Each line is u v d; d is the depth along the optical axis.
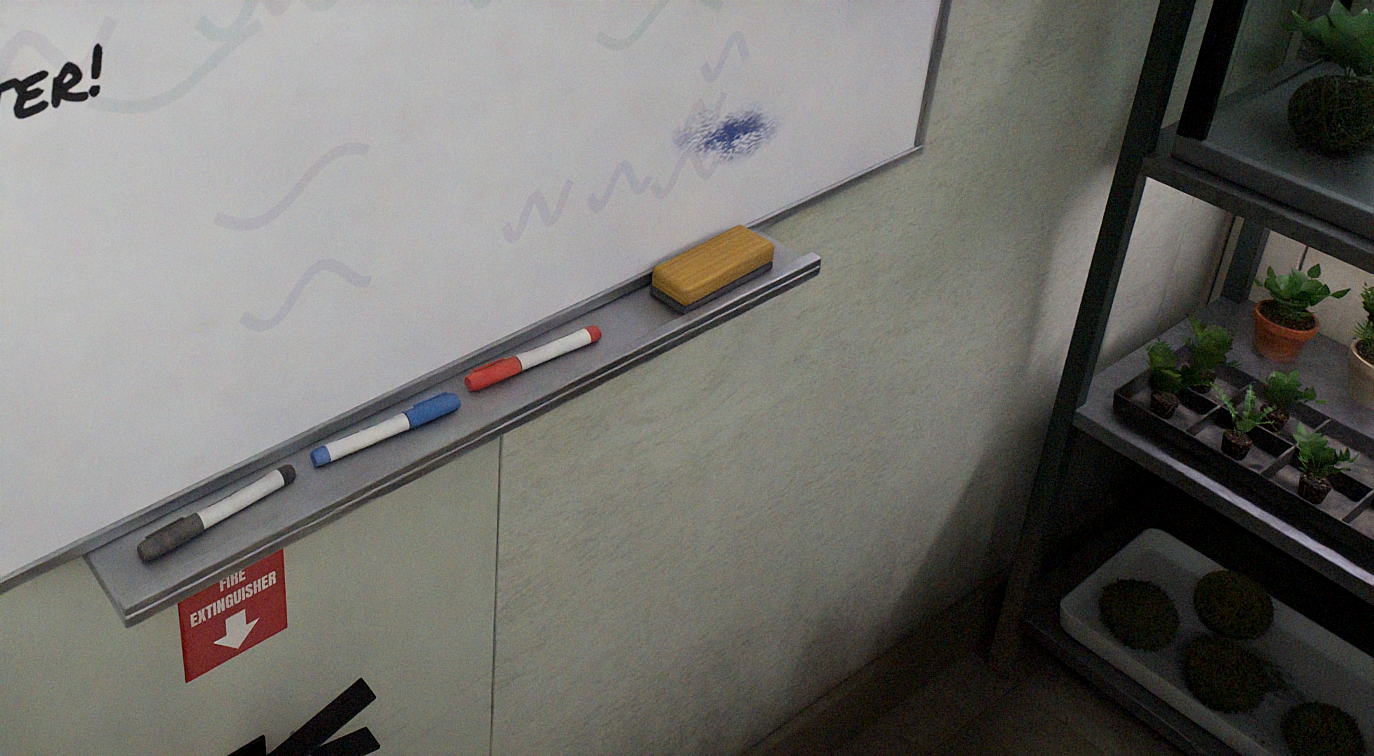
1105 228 1.609
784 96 1.239
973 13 1.378
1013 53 1.448
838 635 1.748
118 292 0.919
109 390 0.946
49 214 0.866
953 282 1.566
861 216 1.409
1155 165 1.539
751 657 1.642
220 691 1.146
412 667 1.280
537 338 1.171
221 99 0.905
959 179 1.487
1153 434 1.667
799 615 1.669
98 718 1.080
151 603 0.941
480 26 1.006
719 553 1.510
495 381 1.118
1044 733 1.849
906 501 1.710
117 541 0.995
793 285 1.228
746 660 1.638
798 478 1.543
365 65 0.961
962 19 1.372
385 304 1.062
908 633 1.862
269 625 1.145
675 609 1.503
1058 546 1.996
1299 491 1.560
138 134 0.880
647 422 1.341
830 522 1.623
